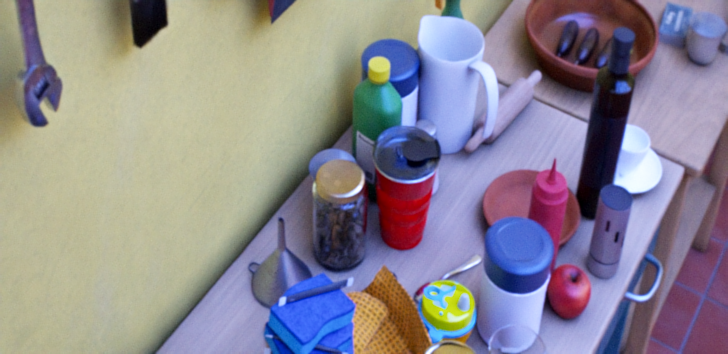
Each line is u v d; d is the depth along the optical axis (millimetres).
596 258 1646
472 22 2314
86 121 1267
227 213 1636
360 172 1609
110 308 1437
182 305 1605
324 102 1807
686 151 2055
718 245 2961
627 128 1805
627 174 1800
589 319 1609
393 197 1618
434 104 1787
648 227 1741
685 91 2178
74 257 1331
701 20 2239
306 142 1796
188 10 1377
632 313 2518
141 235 1447
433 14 2106
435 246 1701
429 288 1504
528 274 1464
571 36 2231
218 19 1445
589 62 2218
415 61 1761
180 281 1577
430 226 1730
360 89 1674
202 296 1650
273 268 1599
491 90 1720
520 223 1522
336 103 1849
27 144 1188
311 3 1658
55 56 1182
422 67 1770
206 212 1580
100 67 1257
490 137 1847
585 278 1590
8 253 1218
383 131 1673
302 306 1398
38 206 1238
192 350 1553
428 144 1635
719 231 2998
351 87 1882
